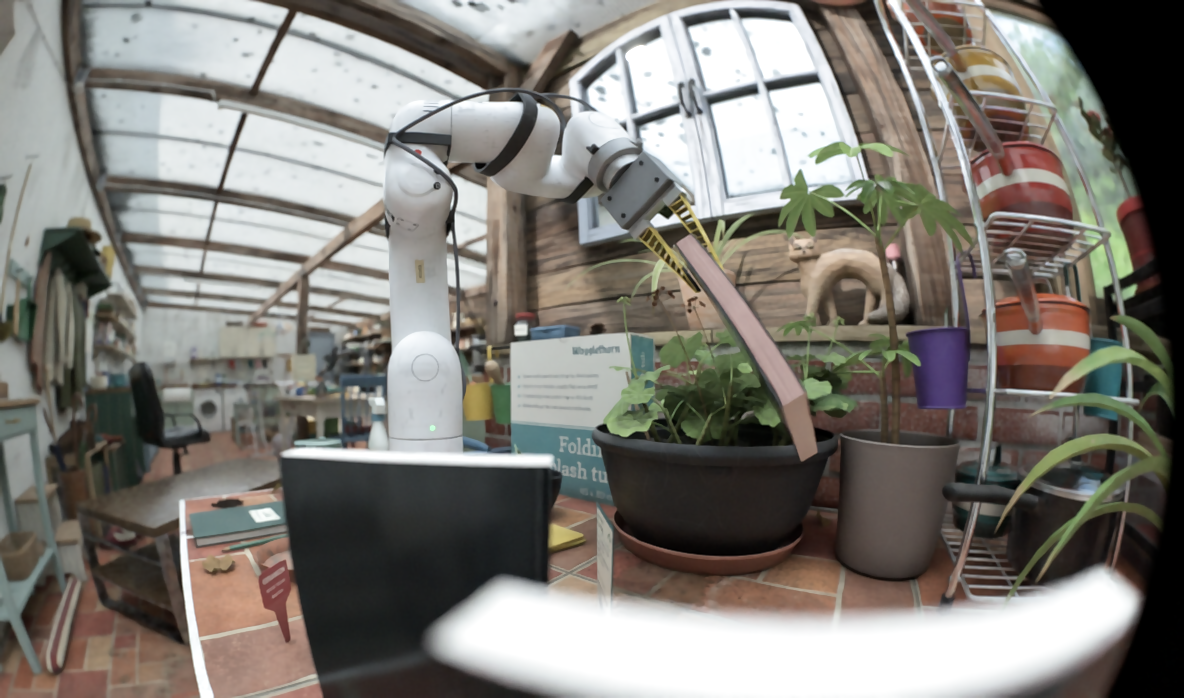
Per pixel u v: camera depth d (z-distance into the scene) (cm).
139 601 112.0
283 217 326.9
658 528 50.4
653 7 85.6
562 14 97.2
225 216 303.8
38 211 91.7
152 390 224.1
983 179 20.0
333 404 306.8
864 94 47.3
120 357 377.0
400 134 37.8
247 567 47.2
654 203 42.0
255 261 441.6
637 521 53.7
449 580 19.0
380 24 95.0
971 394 41.7
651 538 53.3
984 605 20.8
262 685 25.4
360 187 286.6
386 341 745.7
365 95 176.2
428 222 42.6
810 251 64.4
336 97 174.0
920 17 13.2
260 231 352.0
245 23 101.6
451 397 41.3
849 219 64.1
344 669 20.2
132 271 375.7
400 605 19.4
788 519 44.0
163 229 300.1
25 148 56.7
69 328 146.9
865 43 41.5
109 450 204.5
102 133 130.4
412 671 19.6
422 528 19.0
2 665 34.3
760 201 75.5
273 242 386.4
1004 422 35.8
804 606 35.5
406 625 19.4
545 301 129.8
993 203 19.8
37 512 92.7
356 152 235.2
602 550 37.9
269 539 56.8
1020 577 12.3
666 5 82.4
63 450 140.2
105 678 63.4
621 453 51.4
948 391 32.1
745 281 84.7
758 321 29.2
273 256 409.2
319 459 19.4
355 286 589.5
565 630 5.5
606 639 5.2
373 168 259.0
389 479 19.0
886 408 42.8
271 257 407.7
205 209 281.2
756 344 28.6
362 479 19.2
